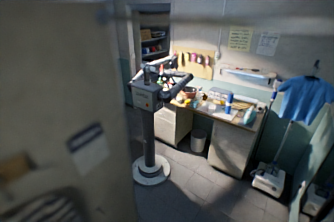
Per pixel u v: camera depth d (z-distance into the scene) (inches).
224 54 91.21
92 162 29.87
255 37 79.83
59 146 24.24
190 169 97.77
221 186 88.34
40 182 23.54
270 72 81.39
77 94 24.18
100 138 29.78
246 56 85.21
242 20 13.77
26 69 18.67
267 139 94.94
